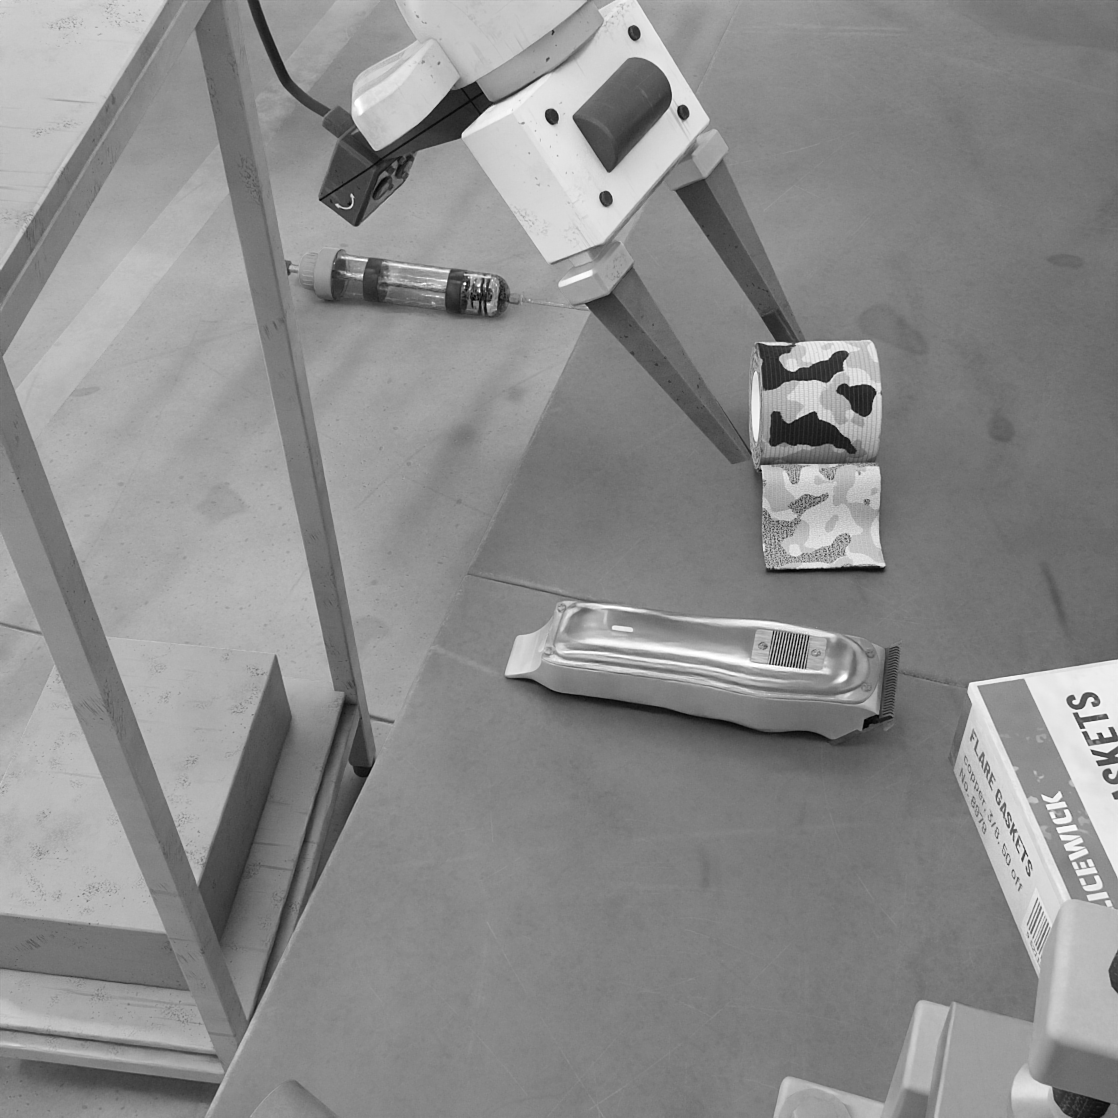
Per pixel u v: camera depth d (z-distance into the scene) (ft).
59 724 4.622
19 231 2.522
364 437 6.639
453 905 1.804
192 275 7.401
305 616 5.972
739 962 1.753
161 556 6.188
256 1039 1.696
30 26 2.960
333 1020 1.710
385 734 5.596
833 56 3.051
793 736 1.960
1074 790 1.725
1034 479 2.262
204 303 7.258
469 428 6.671
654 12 9.019
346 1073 1.670
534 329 7.110
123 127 2.887
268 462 6.542
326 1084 1.662
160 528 6.291
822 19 3.147
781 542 2.178
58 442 6.635
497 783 1.917
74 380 6.901
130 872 4.282
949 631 2.072
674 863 1.839
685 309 2.531
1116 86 2.969
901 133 2.868
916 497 2.240
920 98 2.947
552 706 1.995
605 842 1.859
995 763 1.768
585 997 1.726
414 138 2.191
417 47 1.984
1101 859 1.666
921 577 2.137
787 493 2.167
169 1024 4.336
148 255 7.508
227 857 4.488
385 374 6.911
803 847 1.852
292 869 4.667
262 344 4.038
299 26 8.949
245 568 6.141
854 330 2.491
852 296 2.550
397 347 7.034
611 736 1.963
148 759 3.291
